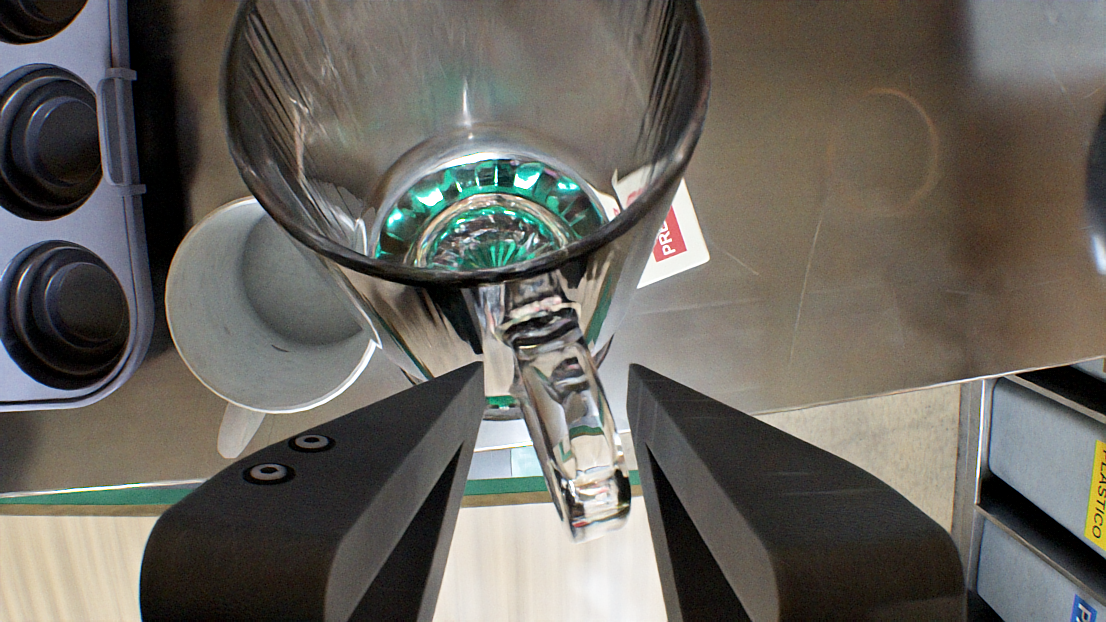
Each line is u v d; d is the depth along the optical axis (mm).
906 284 394
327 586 69
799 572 70
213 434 371
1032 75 379
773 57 363
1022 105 382
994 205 391
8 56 291
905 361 403
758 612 74
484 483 497
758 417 1378
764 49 362
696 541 115
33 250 320
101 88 280
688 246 372
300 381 311
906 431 1419
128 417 365
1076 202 396
